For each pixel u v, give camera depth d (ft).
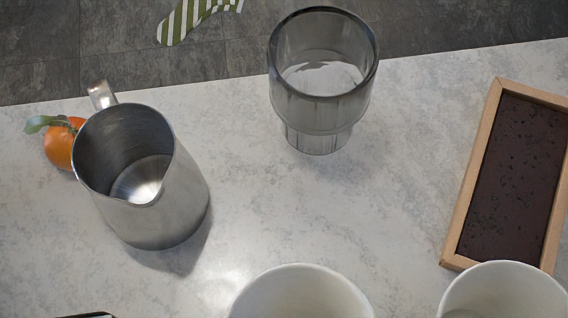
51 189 1.633
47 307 1.505
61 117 1.560
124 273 1.538
